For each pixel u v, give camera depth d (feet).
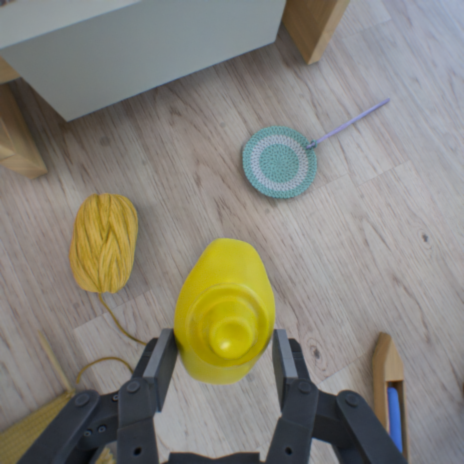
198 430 0.900
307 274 1.012
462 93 1.204
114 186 0.972
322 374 0.971
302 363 0.433
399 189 1.103
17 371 0.860
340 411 0.340
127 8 0.617
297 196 1.047
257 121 1.069
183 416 0.900
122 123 1.005
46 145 0.962
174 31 0.736
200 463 0.283
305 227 1.035
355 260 1.041
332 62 1.145
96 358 0.892
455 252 1.096
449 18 1.252
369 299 1.028
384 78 1.165
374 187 1.091
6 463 0.812
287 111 1.090
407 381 1.004
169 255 0.963
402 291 1.047
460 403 1.016
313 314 0.995
